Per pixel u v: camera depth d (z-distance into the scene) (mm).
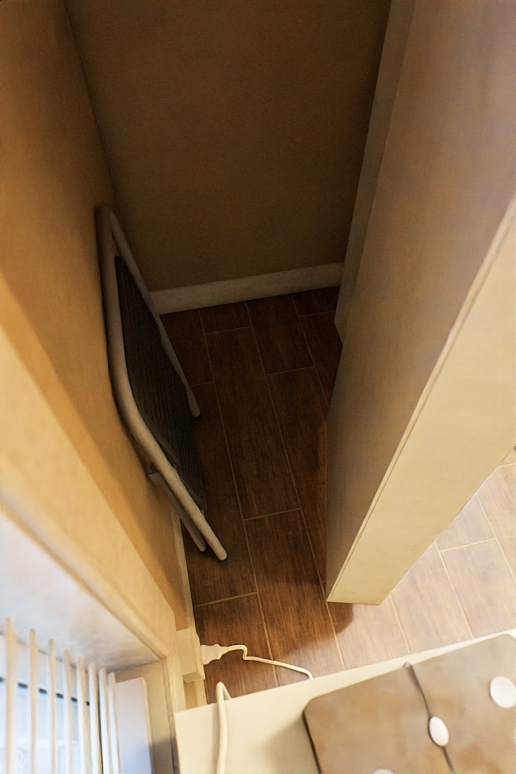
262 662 1253
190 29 1131
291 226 1622
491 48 391
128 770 641
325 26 1182
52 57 735
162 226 1523
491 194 375
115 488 616
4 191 384
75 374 511
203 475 1495
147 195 1432
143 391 872
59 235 557
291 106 1315
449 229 467
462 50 459
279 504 1452
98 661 639
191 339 1740
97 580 414
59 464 341
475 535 1410
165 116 1270
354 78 1291
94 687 532
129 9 1079
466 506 1451
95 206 920
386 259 750
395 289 678
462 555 1382
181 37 1140
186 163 1380
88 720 668
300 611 1311
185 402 1289
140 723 666
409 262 610
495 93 378
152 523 913
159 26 1115
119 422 742
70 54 960
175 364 1328
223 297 1791
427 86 573
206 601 1322
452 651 543
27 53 562
